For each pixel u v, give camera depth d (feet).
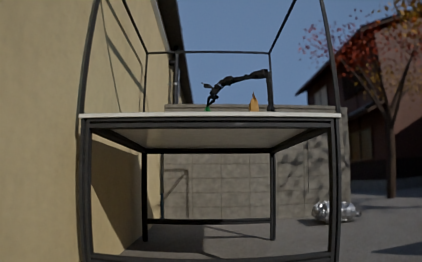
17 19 2.619
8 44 2.527
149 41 10.902
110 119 4.332
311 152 13.743
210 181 13.463
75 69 4.497
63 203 4.030
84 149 4.294
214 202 13.331
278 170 13.593
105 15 5.744
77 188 4.611
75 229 4.376
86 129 4.303
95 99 5.538
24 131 3.018
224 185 13.450
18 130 2.881
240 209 13.308
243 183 13.479
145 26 10.002
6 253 2.387
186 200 13.317
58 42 3.779
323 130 4.703
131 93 8.472
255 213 13.293
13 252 2.529
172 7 12.782
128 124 4.327
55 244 3.605
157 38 12.703
